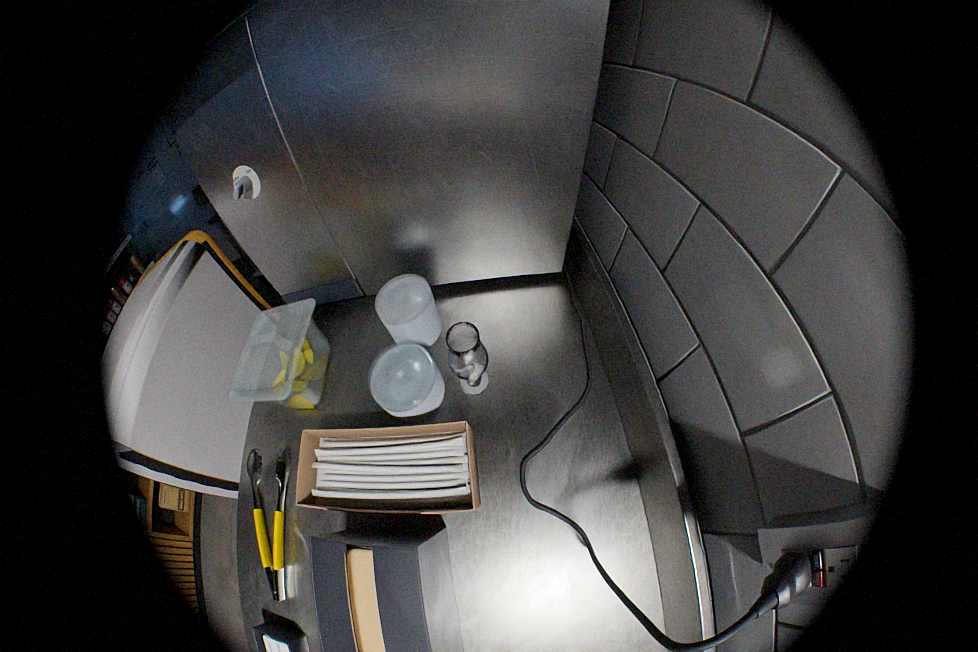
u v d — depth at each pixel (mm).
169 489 469
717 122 133
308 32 99
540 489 295
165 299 214
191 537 478
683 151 186
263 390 350
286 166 212
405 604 136
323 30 105
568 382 378
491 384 376
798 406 106
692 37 106
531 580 231
